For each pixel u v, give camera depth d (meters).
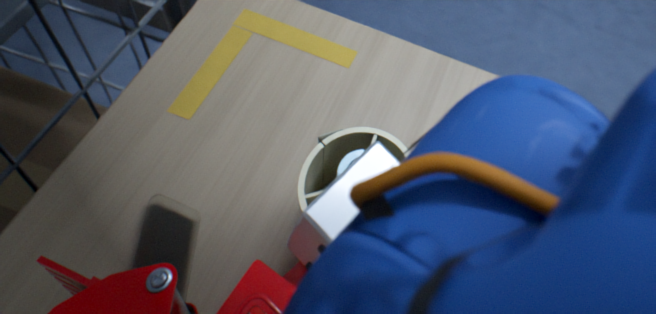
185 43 0.550
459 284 0.115
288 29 0.576
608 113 1.605
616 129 0.124
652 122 0.115
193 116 0.513
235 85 0.535
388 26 1.642
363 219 0.177
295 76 0.549
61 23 1.491
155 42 1.500
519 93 0.189
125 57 1.466
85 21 1.503
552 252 0.101
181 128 0.506
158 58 0.538
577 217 0.105
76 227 0.454
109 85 0.988
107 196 0.469
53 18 1.495
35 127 0.803
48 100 0.825
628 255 0.091
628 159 0.109
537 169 0.171
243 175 0.492
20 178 0.767
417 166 0.168
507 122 0.180
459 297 0.111
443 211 0.166
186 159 0.492
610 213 0.100
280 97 0.535
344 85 0.552
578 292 0.092
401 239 0.164
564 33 1.735
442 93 0.565
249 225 0.472
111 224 0.458
